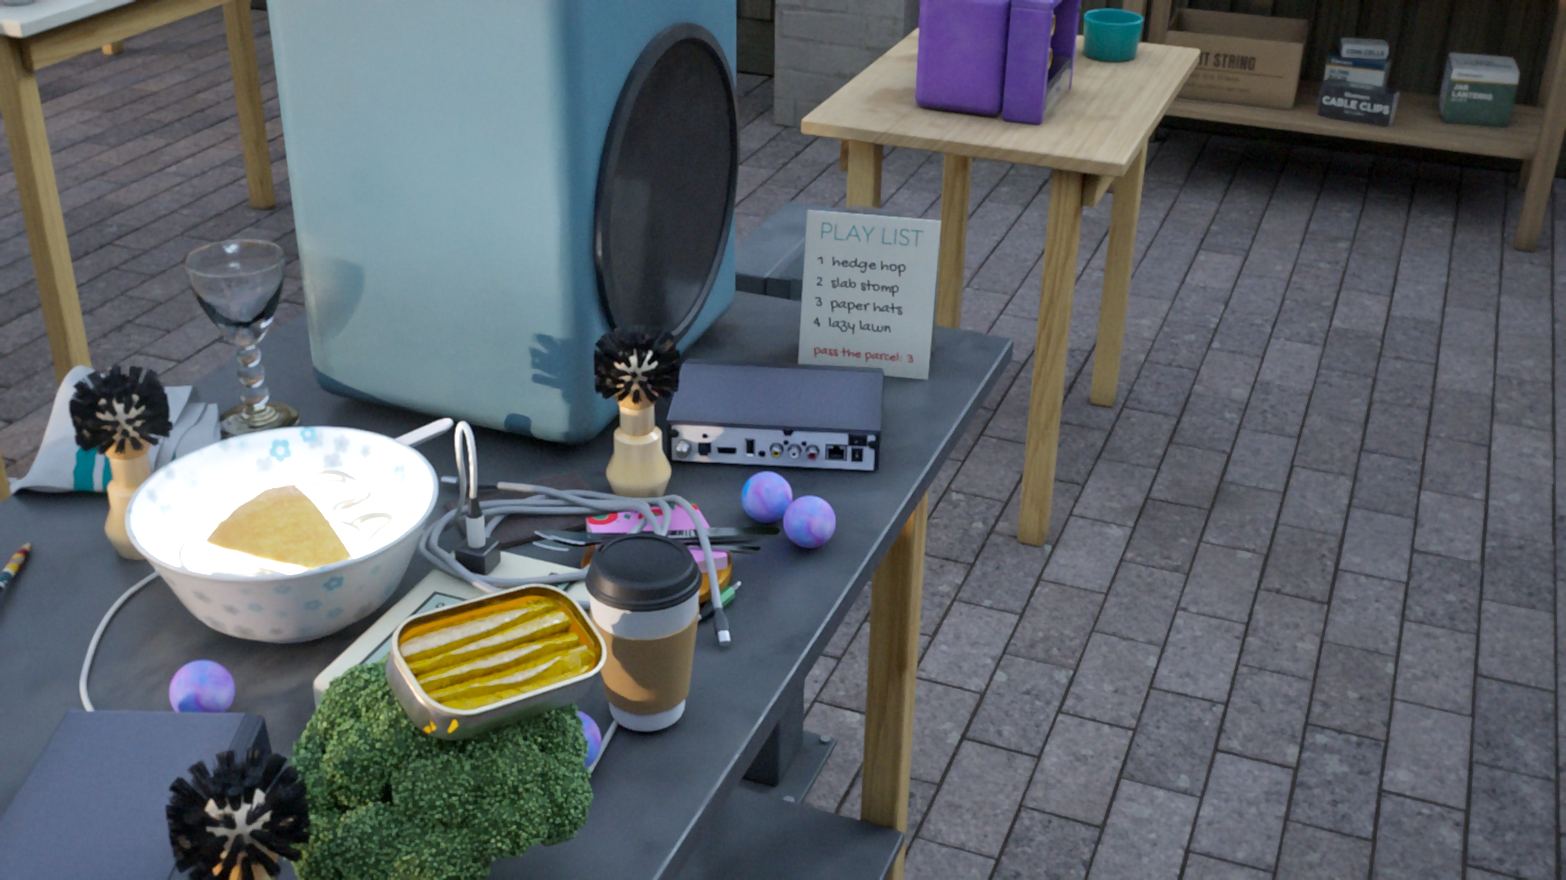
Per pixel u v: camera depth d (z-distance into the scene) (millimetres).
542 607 876
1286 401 3020
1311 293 3451
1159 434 2905
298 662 1067
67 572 1152
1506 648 2366
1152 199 3917
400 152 1225
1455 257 3633
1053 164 2271
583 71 1163
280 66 1232
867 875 1657
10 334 3169
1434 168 4138
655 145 1282
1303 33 3983
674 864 923
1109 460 2829
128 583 1142
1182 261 3588
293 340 1479
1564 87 3499
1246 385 3074
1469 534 2632
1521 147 3650
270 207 3769
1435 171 4119
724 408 1301
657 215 1309
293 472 1164
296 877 900
